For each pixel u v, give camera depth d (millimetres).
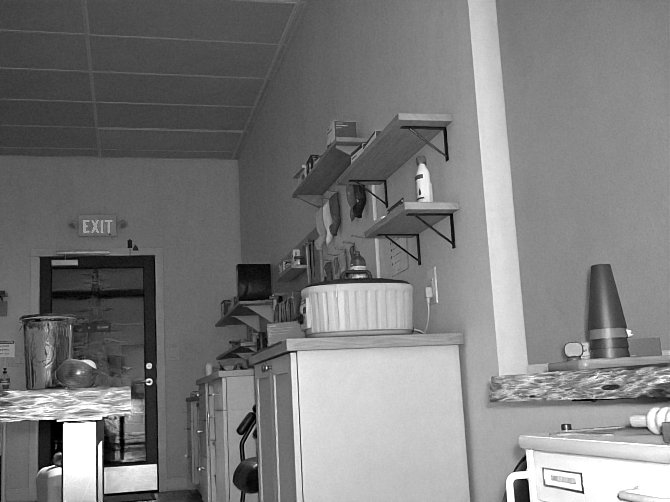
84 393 1439
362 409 2658
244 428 4121
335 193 4249
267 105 6499
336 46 4380
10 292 7496
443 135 2926
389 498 2628
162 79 6101
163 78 6083
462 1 2750
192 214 7998
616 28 2045
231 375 4475
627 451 941
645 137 1936
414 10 3204
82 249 7691
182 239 7934
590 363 1420
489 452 2580
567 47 2272
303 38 5179
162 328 7734
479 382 2648
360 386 2670
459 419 2726
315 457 2598
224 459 4398
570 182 2263
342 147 3758
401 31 3356
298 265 4973
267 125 6508
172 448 7583
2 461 6704
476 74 2667
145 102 6541
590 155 2165
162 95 6413
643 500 886
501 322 2538
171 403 7649
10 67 5750
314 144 4909
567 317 2286
